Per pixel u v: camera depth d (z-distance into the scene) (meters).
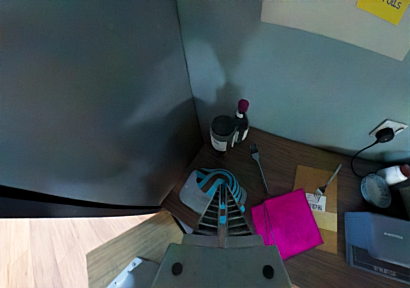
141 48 0.305
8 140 0.067
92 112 0.211
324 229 0.152
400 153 0.184
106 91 0.239
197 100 0.605
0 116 0.063
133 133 0.324
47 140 0.120
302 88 0.311
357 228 0.111
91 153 0.204
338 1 0.131
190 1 0.354
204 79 0.496
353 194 0.198
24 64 0.092
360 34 0.130
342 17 0.137
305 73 0.288
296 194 0.251
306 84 0.300
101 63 0.220
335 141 0.323
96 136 0.219
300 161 0.348
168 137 0.486
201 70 0.478
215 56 0.411
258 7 0.275
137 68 0.307
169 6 0.349
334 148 0.338
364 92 0.215
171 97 0.455
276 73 0.332
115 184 0.262
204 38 0.397
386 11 0.094
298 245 0.137
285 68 0.312
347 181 0.237
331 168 0.293
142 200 0.380
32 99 0.104
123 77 0.275
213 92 0.509
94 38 0.197
